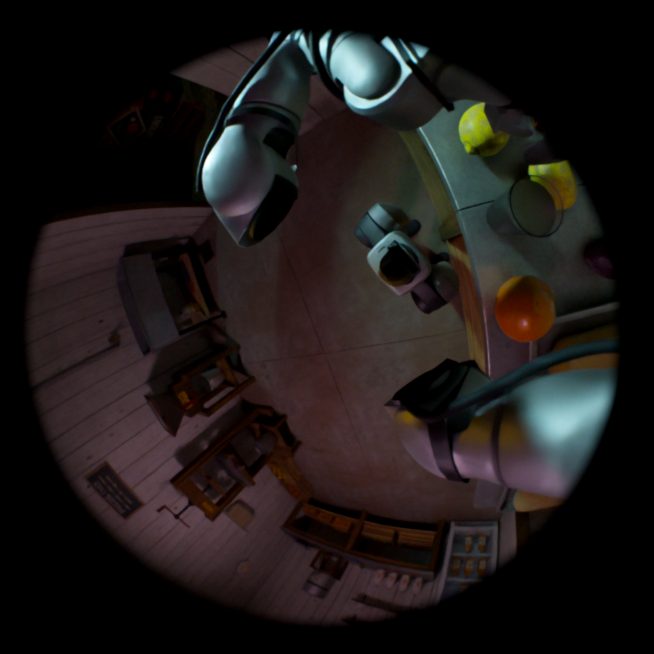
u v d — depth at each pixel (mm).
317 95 693
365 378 1509
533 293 181
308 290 1466
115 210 843
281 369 1916
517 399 73
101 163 1151
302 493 2523
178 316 2048
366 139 898
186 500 1543
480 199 237
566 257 187
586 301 183
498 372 314
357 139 918
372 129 855
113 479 1028
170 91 860
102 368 1265
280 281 1552
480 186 228
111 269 1425
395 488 1848
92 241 910
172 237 1673
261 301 1722
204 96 1154
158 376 1737
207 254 1856
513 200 144
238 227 156
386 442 1648
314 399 1857
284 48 77
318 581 1495
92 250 993
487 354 319
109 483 979
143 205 1018
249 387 2325
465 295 833
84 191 1152
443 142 224
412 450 140
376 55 50
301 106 119
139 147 1215
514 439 64
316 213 1224
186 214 1430
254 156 120
